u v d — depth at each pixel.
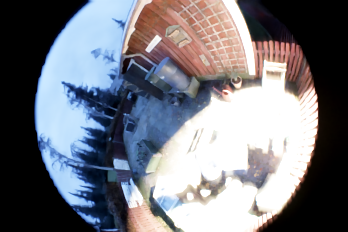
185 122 2.388
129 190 2.135
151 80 2.415
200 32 0.965
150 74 2.224
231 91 1.687
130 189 2.278
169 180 1.362
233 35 0.694
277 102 0.474
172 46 1.546
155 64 2.436
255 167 0.788
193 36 1.107
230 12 0.364
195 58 1.699
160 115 3.486
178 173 1.760
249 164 0.899
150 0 0.411
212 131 1.720
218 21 0.595
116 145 5.420
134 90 4.700
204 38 1.063
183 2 0.451
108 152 4.681
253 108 1.199
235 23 0.501
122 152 5.027
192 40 1.212
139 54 2.015
